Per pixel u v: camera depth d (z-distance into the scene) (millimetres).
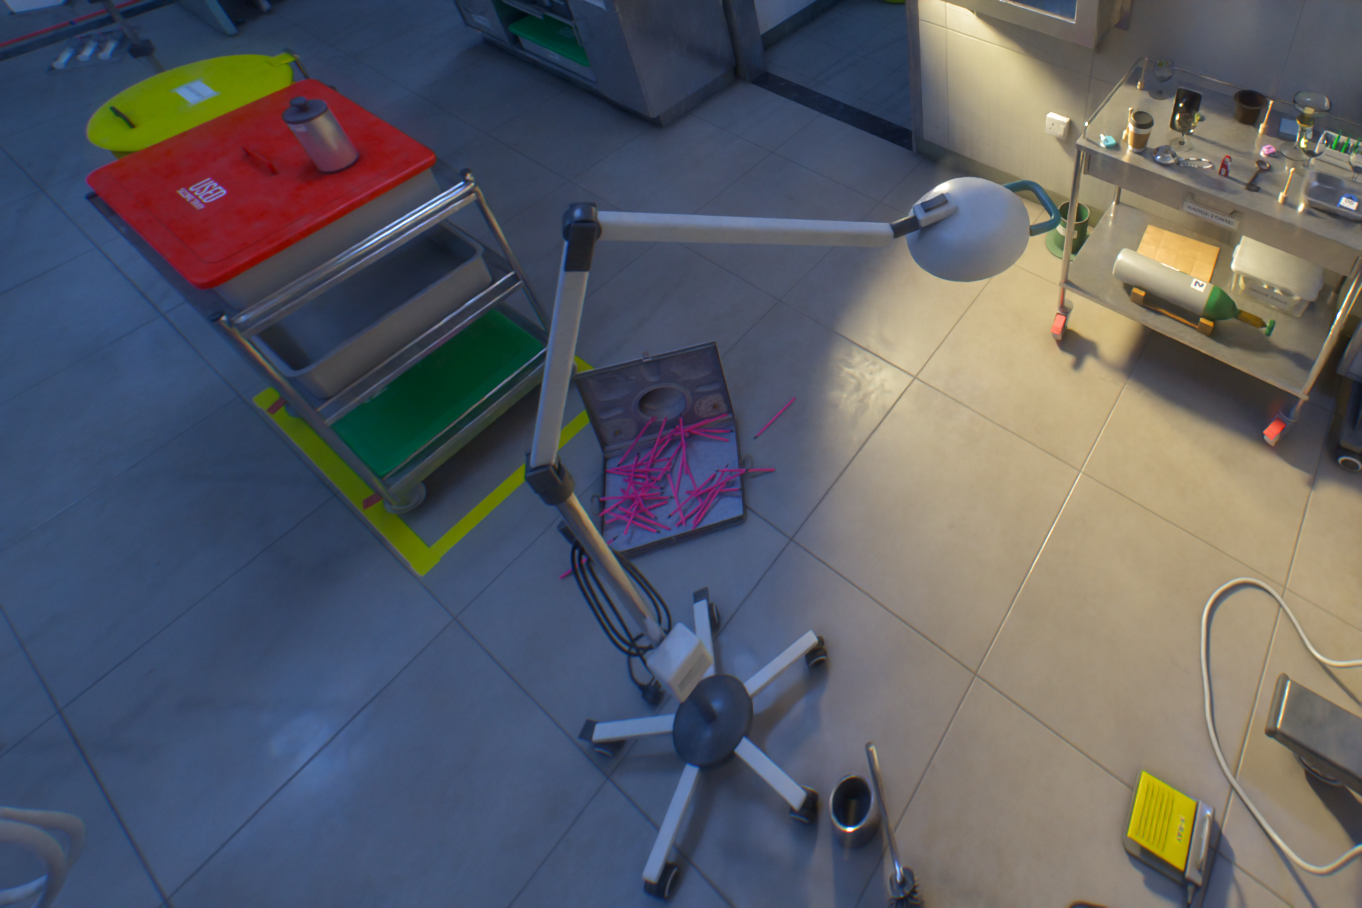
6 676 1842
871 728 1777
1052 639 1922
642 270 2858
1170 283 2356
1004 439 2342
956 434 2353
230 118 1963
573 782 1696
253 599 1977
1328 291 2477
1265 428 2378
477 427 2191
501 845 1614
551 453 983
